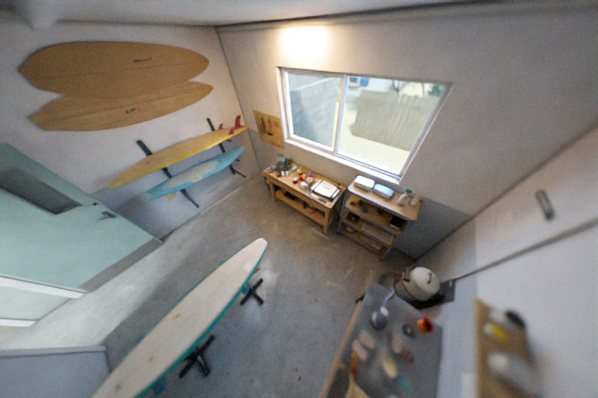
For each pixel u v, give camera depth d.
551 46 0.880
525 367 0.632
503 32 0.944
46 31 1.382
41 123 1.530
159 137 2.287
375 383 1.102
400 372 1.136
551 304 0.736
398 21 1.176
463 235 1.659
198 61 2.272
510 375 0.621
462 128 1.301
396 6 1.102
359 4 1.004
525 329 0.779
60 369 1.448
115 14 1.159
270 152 3.384
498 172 1.322
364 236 2.524
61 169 1.735
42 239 1.739
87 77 1.622
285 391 1.621
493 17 0.936
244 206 3.423
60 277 1.974
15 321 1.911
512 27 0.918
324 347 1.846
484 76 1.080
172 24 1.943
